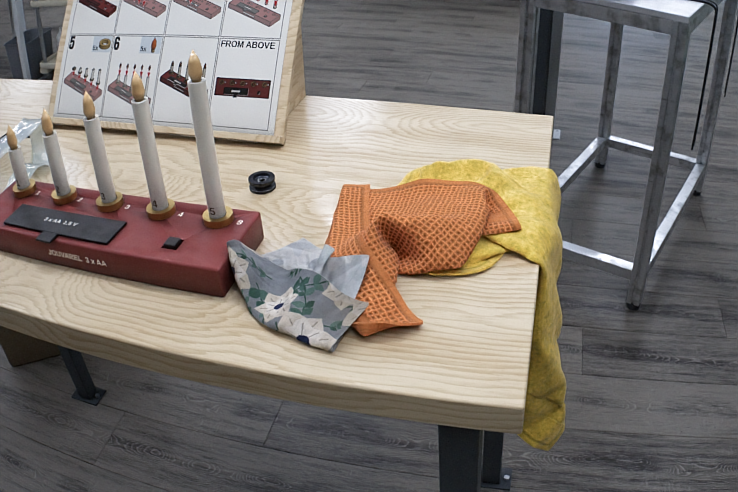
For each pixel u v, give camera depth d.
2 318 0.593
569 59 3.910
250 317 0.622
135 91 0.627
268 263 0.690
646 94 3.507
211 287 0.637
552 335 0.791
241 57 0.939
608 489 1.430
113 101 0.947
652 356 1.822
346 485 1.396
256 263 0.669
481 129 1.014
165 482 1.325
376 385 0.562
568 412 1.634
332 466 1.438
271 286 0.659
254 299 0.631
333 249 0.672
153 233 0.668
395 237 0.710
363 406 0.569
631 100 3.421
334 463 1.447
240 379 0.573
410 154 0.932
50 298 0.607
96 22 0.958
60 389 1.502
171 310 0.618
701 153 2.524
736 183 2.717
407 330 0.626
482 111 1.071
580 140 2.981
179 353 0.570
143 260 0.632
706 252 2.275
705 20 4.907
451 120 1.036
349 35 4.110
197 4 0.949
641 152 2.645
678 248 2.289
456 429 0.615
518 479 1.447
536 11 1.772
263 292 0.644
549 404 0.837
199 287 0.639
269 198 0.812
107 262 0.641
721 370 1.777
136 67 0.948
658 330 1.918
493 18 4.563
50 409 1.435
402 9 4.664
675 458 1.510
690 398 1.684
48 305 0.597
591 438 1.562
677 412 1.641
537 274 0.714
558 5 1.711
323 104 1.066
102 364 1.613
